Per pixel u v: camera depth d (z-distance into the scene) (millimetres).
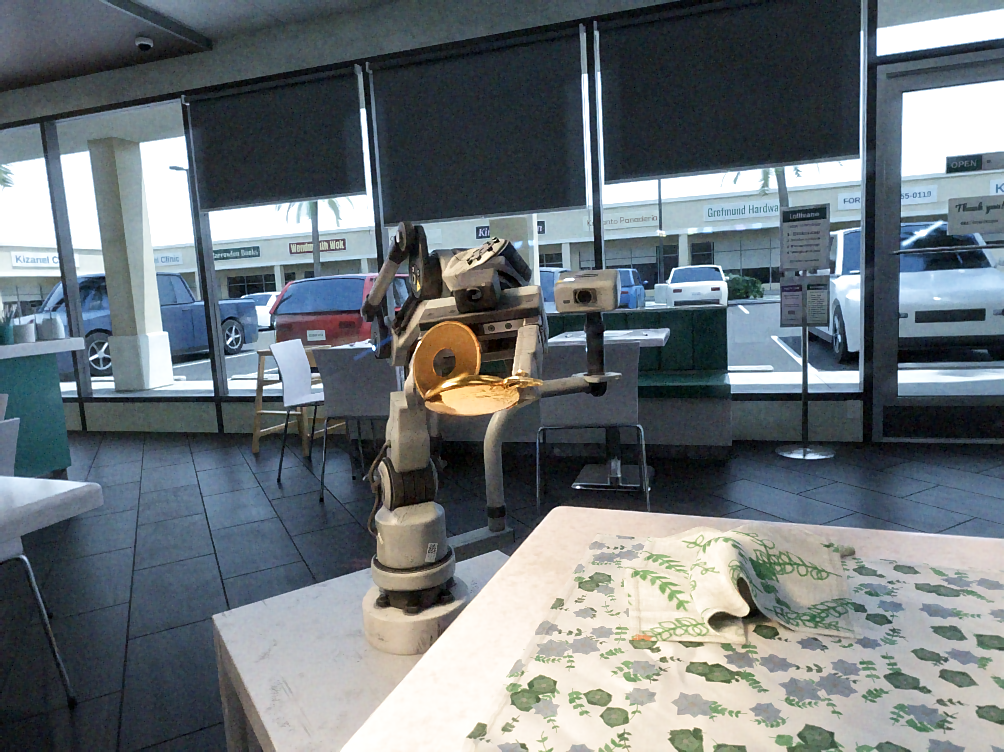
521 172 4248
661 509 2952
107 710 1715
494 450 961
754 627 516
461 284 400
